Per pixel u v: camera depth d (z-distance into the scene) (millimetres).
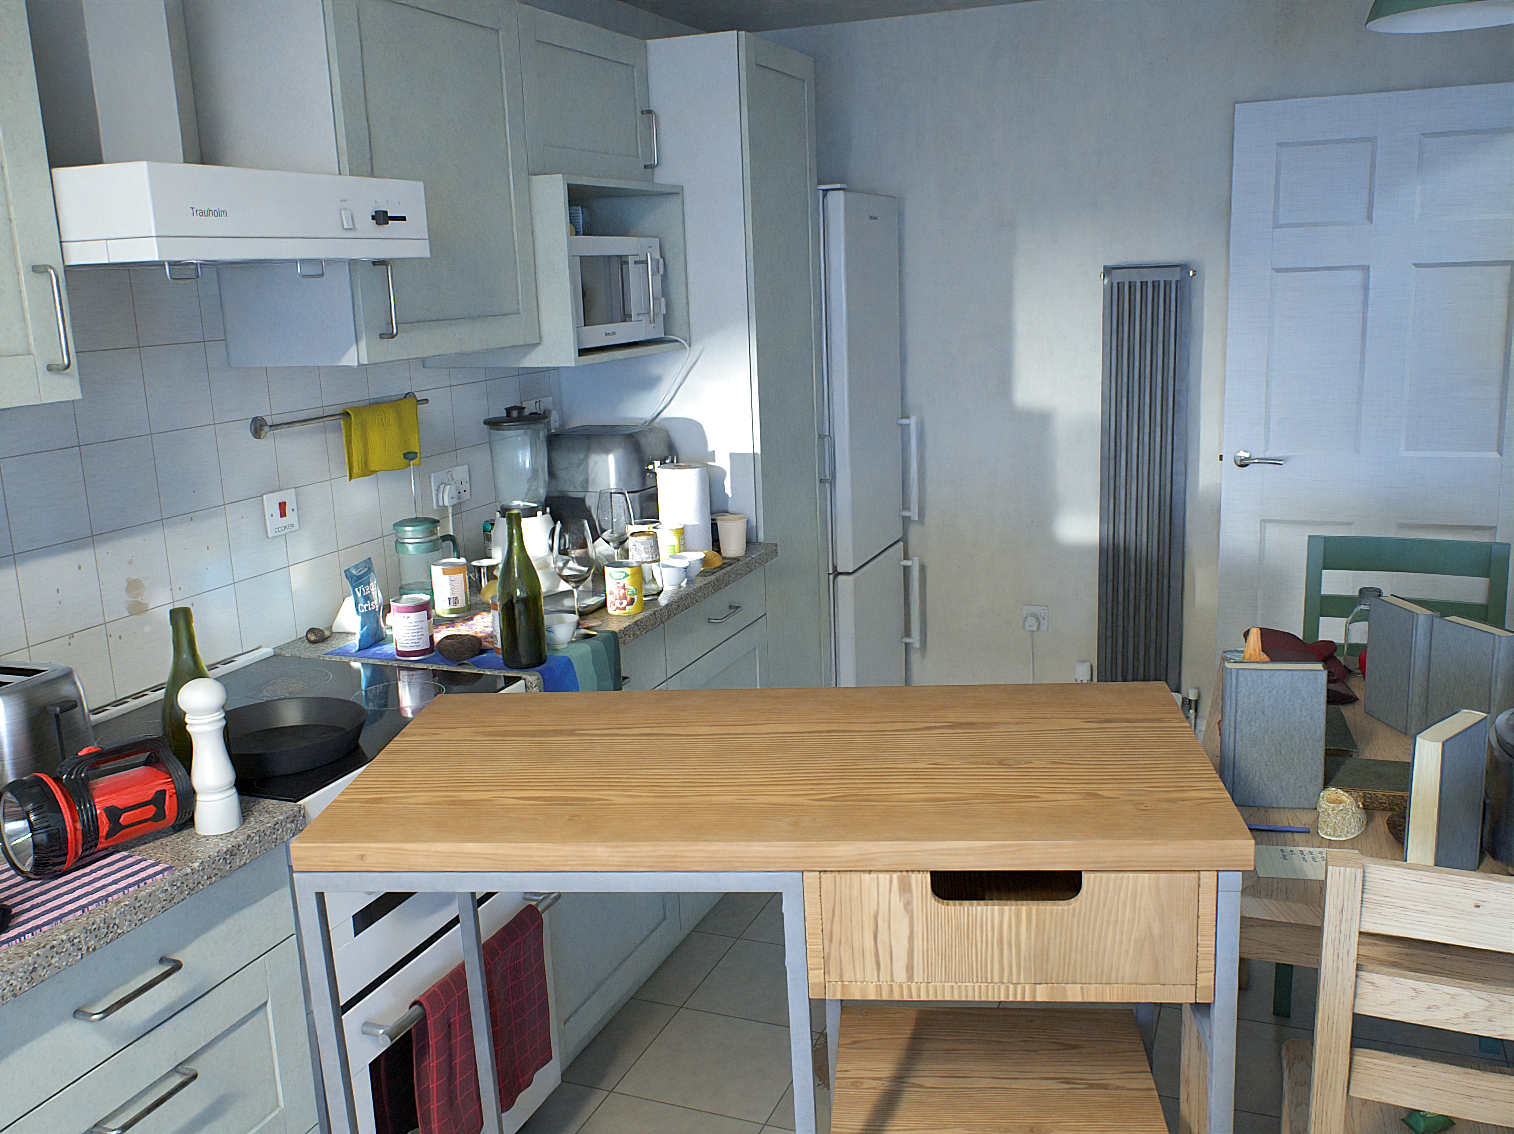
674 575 2978
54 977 1524
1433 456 3832
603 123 3151
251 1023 1830
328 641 2678
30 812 1576
